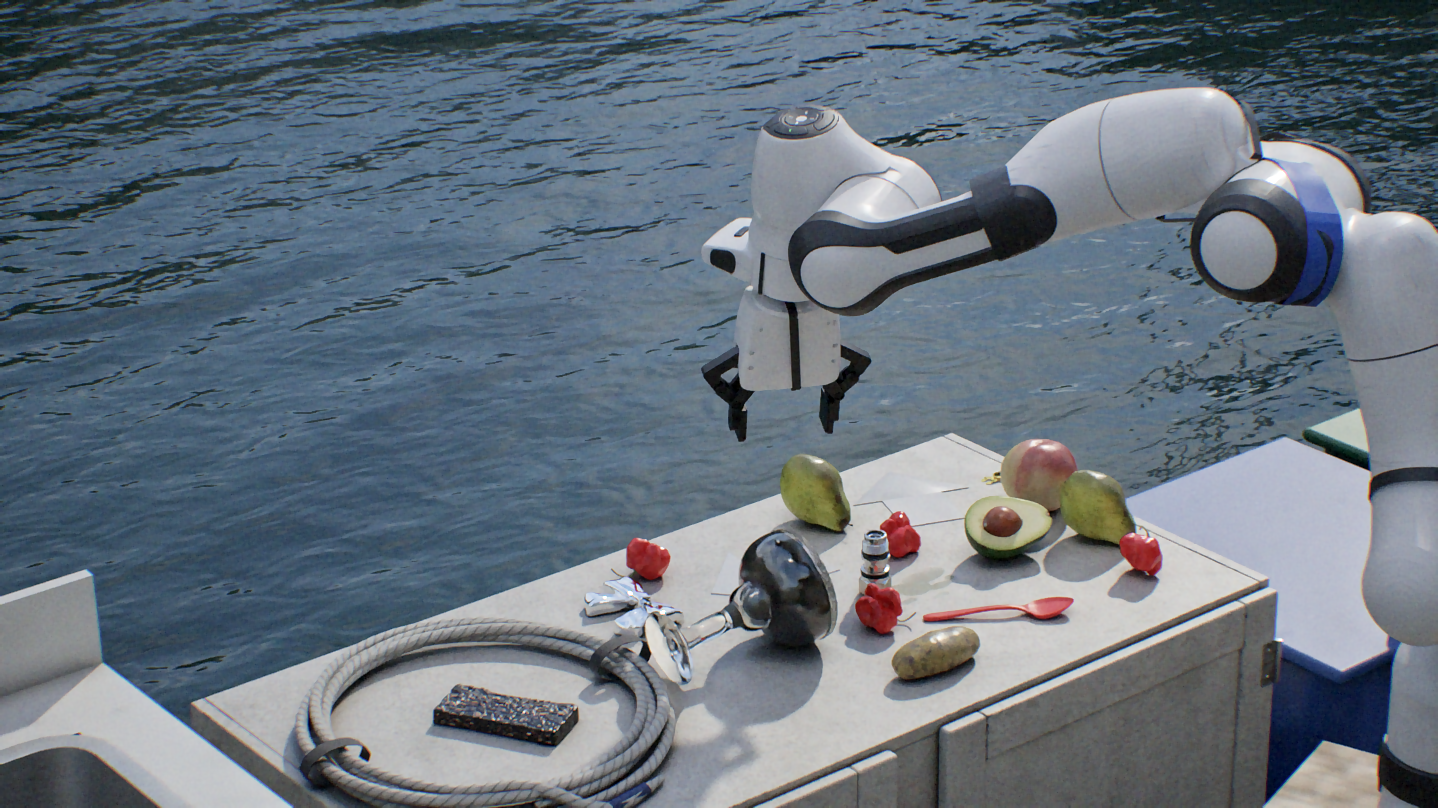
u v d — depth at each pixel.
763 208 2.809
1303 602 3.294
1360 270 2.528
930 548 3.158
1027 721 2.883
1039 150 2.643
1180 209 2.627
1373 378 2.547
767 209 2.805
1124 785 3.020
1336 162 2.615
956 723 2.831
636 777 2.705
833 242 2.694
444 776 2.739
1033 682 2.898
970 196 2.653
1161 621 3.000
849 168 2.775
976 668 2.915
